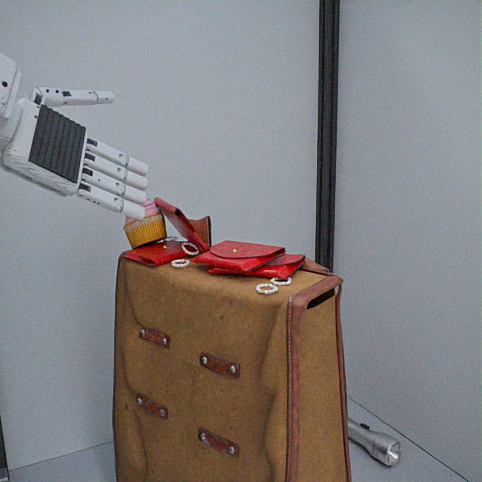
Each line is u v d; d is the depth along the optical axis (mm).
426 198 841
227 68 922
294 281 576
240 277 592
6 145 514
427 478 823
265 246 620
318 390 551
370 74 928
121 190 604
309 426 541
